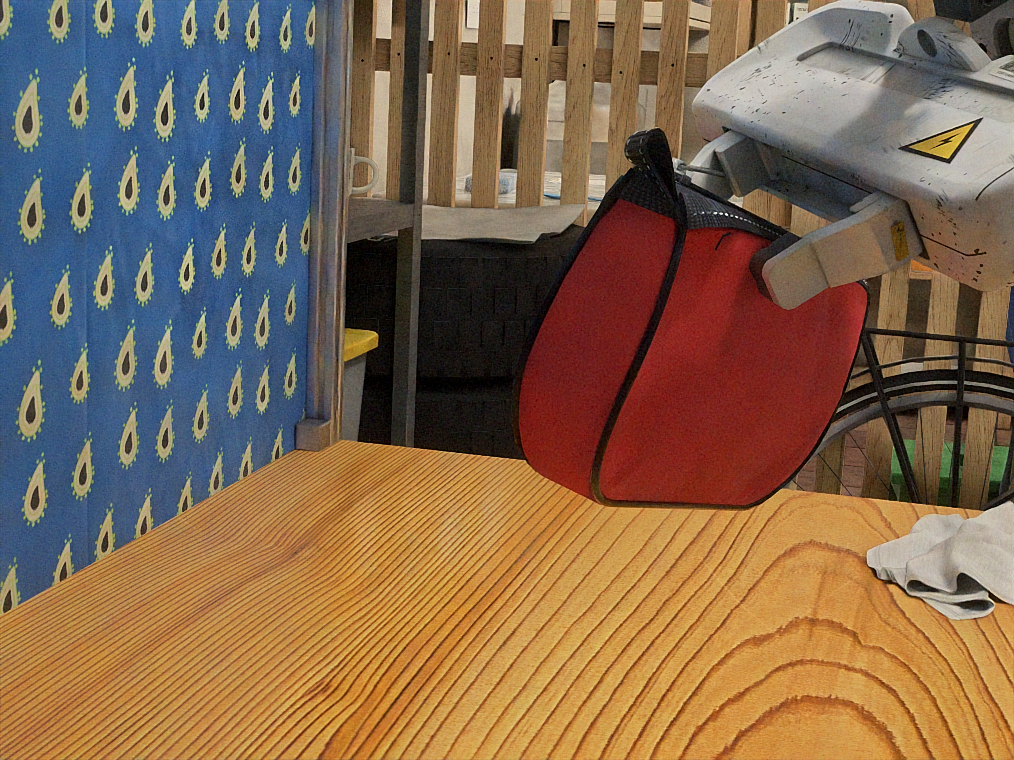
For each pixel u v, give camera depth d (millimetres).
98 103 1169
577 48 2824
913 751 956
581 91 2836
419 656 1070
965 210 477
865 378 5577
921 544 1324
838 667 1086
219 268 1398
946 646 1137
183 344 1344
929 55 566
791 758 938
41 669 1015
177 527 1330
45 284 1122
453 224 2774
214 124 1361
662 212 498
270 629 1106
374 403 2357
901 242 513
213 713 962
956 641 1148
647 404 513
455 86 2896
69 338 1161
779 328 563
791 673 1072
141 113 1234
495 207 2921
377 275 2319
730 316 527
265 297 1503
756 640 1131
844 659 1102
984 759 949
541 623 1144
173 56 1276
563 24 4847
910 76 570
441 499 1453
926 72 567
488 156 2903
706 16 4919
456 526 1372
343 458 1583
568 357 506
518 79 4408
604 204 507
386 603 1170
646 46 5827
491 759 917
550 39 2847
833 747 956
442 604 1174
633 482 541
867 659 1104
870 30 603
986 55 545
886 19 594
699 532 1389
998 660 1114
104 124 1180
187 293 1342
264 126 1462
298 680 1019
